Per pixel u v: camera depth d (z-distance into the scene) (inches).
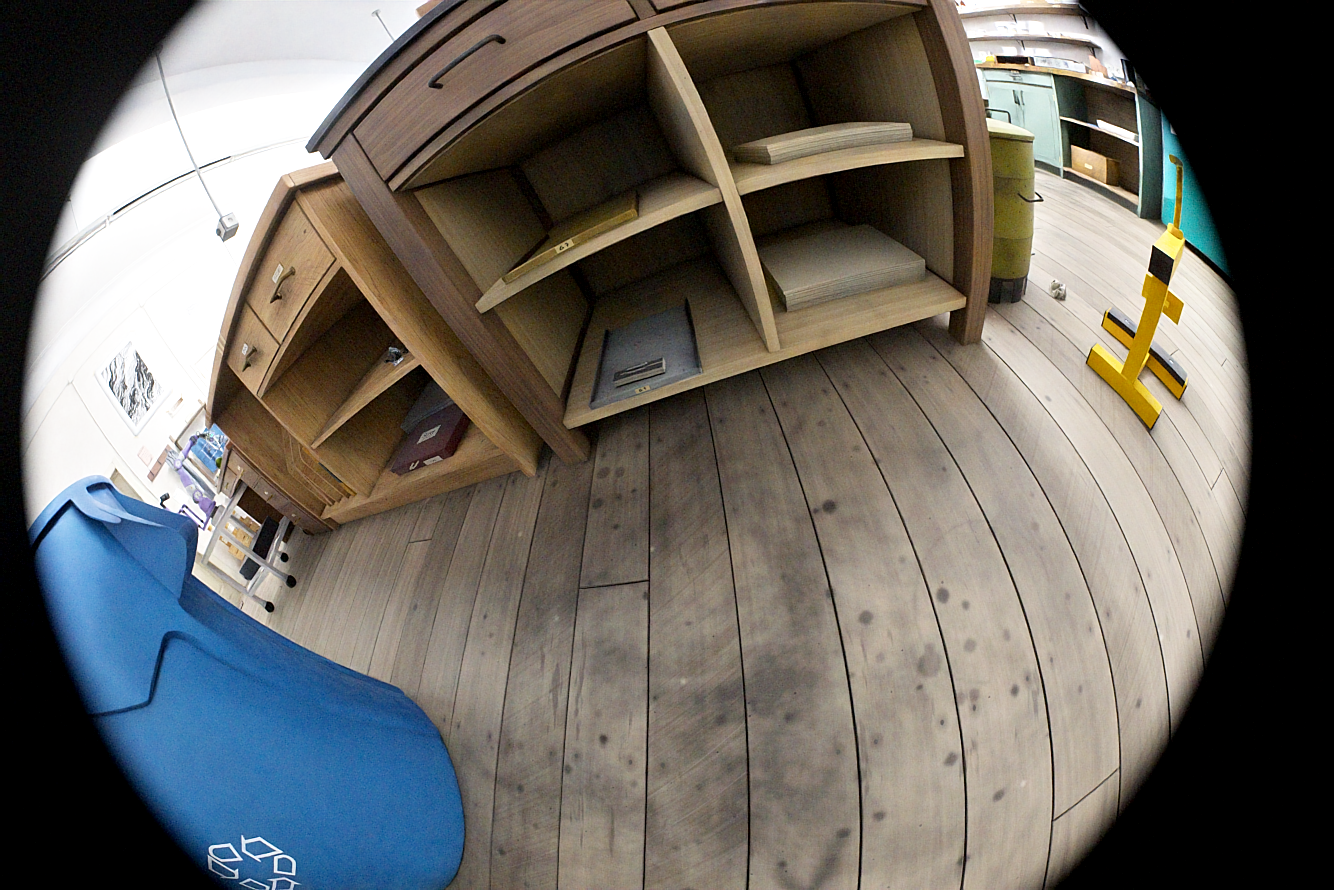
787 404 26.45
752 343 25.54
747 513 21.91
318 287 18.63
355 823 6.10
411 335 23.10
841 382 25.30
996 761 4.90
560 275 40.58
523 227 33.98
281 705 8.13
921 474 17.40
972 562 12.47
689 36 11.29
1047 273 18.82
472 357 29.79
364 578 36.41
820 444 22.67
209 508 35.53
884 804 6.93
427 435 39.57
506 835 11.18
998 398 16.73
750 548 20.19
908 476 17.83
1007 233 15.82
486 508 34.42
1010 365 17.34
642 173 35.32
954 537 13.95
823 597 16.11
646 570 22.28
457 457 34.76
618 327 37.61
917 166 16.52
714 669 16.07
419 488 40.27
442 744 16.75
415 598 29.66
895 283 22.54
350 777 8.35
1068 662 5.17
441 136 13.13
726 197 16.42
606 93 19.54
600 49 10.40
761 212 37.93
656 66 12.98
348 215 17.35
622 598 21.54
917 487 17.07
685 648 17.60
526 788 13.75
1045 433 12.97
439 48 8.78
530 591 24.92
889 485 18.20
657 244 42.22
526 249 33.52
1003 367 17.67
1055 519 10.03
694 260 42.90
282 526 52.35
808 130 18.94
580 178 35.77
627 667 18.06
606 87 17.76
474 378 29.45
